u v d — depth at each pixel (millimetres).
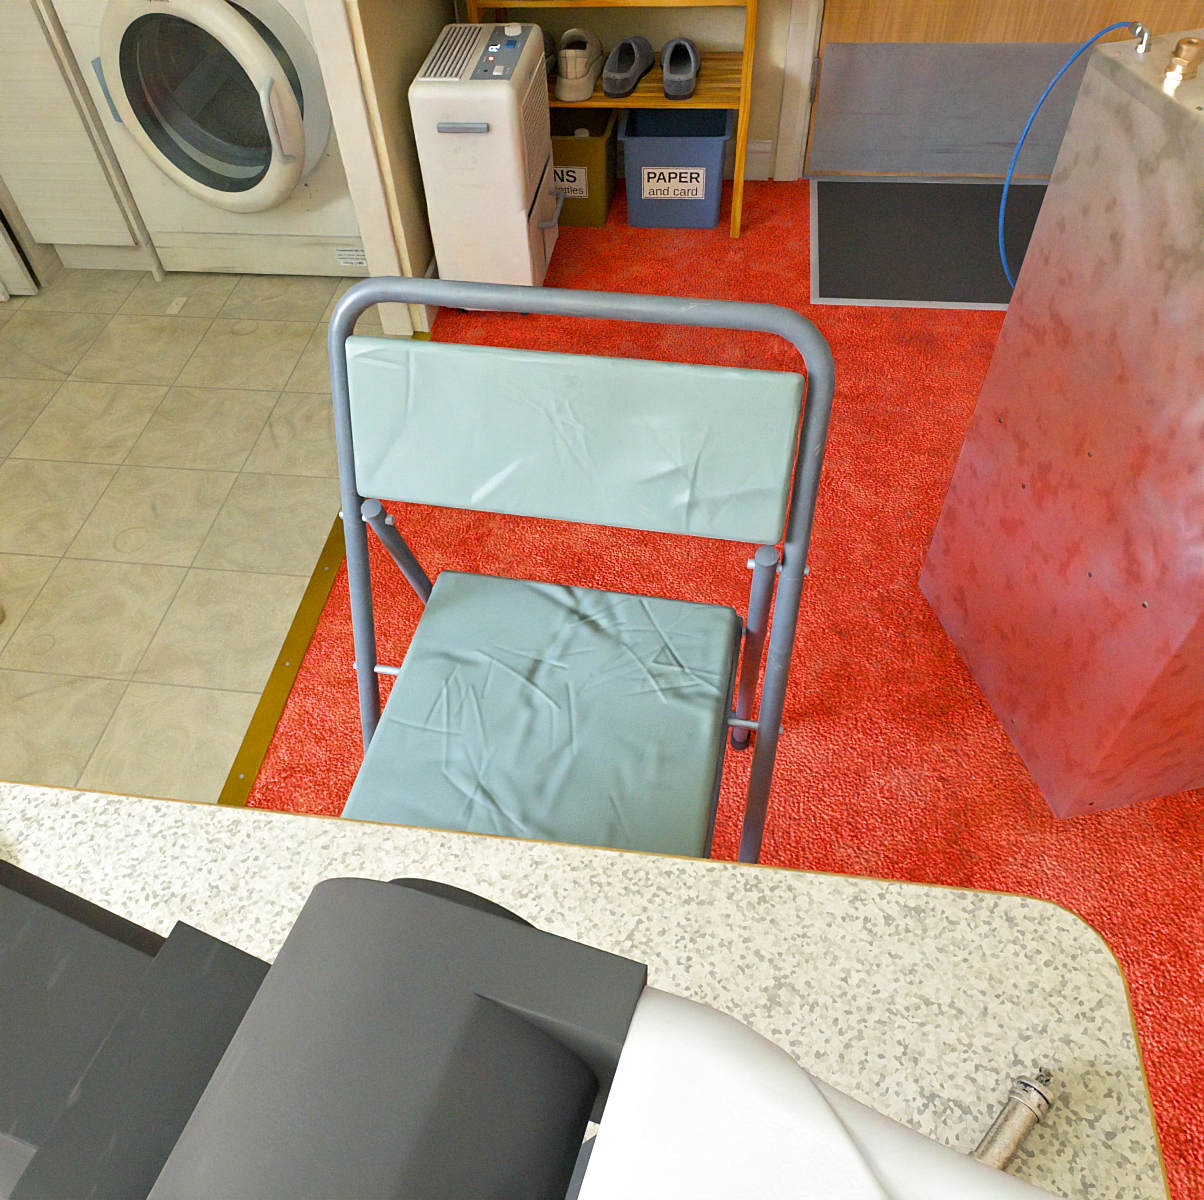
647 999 144
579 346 2110
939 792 1392
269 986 156
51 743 1531
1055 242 1115
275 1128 134
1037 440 1225
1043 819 1356
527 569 1708
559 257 2338
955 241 2276
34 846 589
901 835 1354
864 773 1418
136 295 2337
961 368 1988
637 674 978
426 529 1785
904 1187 128
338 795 1445
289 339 2186
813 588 1643
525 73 1863
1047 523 1239
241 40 1791
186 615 1684
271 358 2144
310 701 1556
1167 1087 1136
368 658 1022
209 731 1529
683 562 1697
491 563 1722
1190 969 1218
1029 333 1197
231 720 1539
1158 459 1023
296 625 1653
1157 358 995
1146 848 1321
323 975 149
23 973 179
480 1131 136
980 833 1349
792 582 874
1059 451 1185
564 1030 143
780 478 818
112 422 2034
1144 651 1105
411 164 2009
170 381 2112
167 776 1481
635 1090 135
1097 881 1296
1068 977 506
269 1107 137
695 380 796
